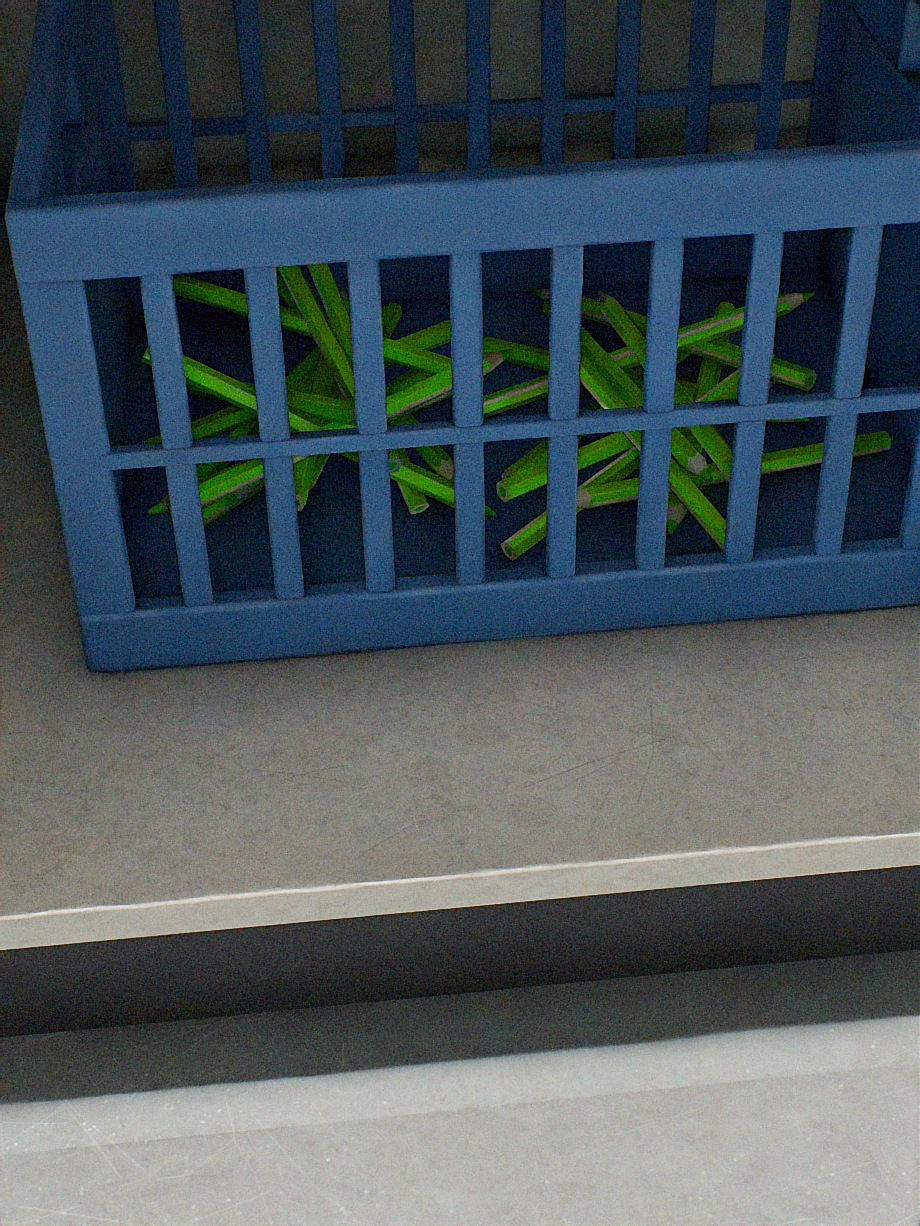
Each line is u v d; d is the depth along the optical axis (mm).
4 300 1073
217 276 1031
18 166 712
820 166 706
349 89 1174
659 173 701
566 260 722
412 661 829
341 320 921
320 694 814
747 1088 795
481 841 746
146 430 958
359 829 752
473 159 1008
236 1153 775
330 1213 753
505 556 873
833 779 769
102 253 698
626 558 870
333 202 695
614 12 1161
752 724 794
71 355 725
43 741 794
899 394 776
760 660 825
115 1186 765
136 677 824
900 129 908
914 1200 753
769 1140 775
